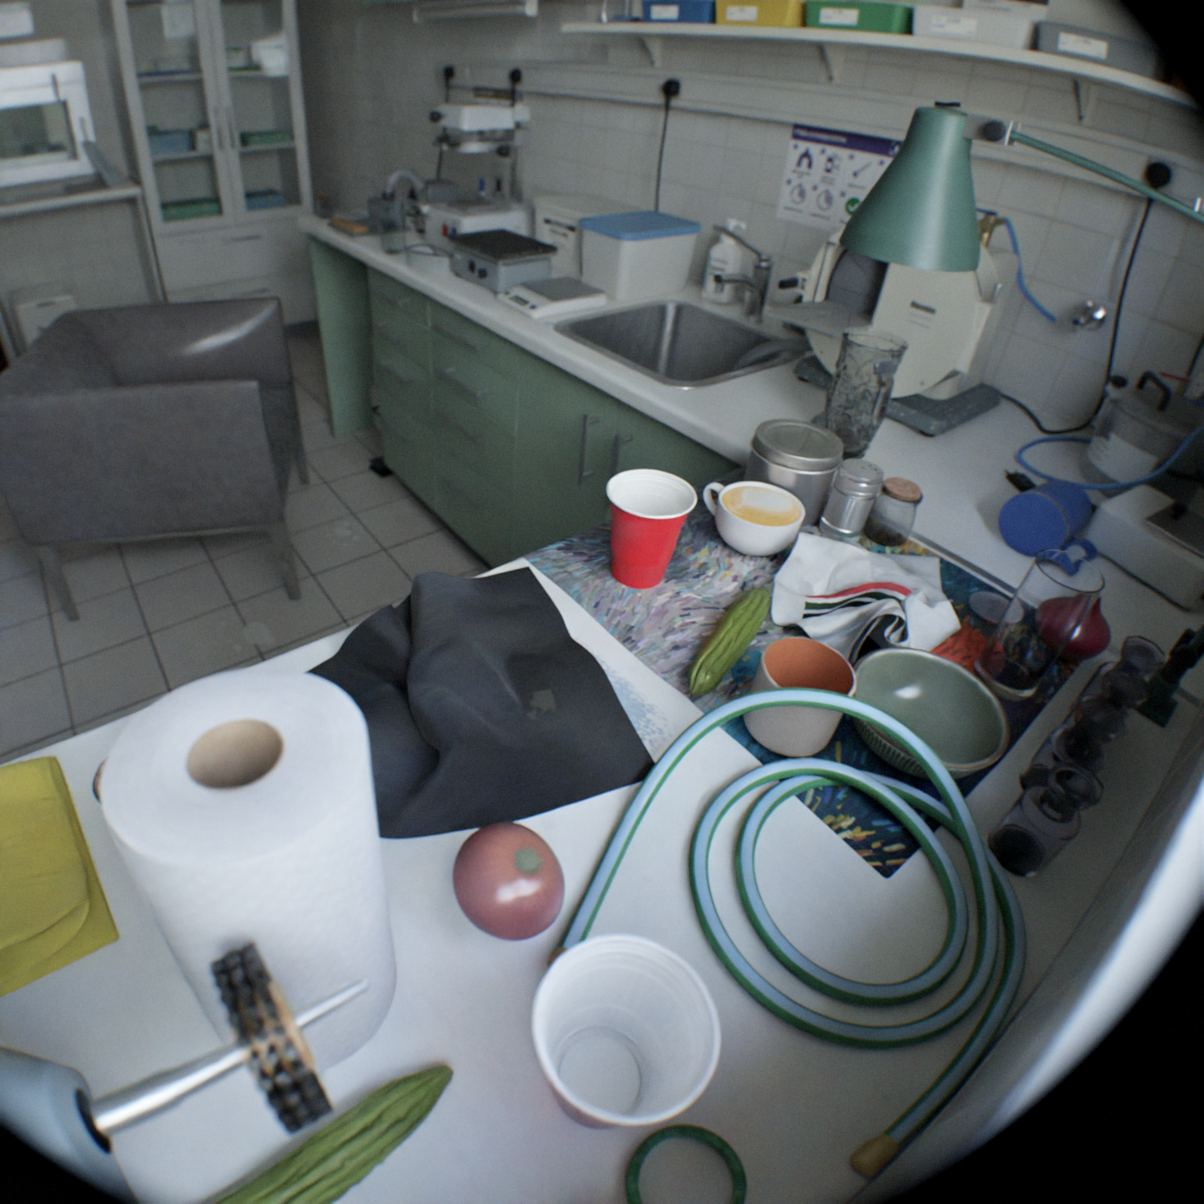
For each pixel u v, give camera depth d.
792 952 0.446
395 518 2.420
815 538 0.763
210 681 0.366
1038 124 1.022
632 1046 0.410
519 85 2.053
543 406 1.546
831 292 1.187
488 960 0.456
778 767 0.562
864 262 1.118
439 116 1.773
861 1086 0.383
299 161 3.328
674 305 1.643
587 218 1.664
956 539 0.877
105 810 0.290
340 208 3.550
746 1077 0.393
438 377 1.928
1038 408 1.222
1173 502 0.800
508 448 1.732
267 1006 0.249
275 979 0.320
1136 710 0.632
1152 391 0.946
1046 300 1.151
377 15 2.681
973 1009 0.416
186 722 0.339
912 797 0.549
